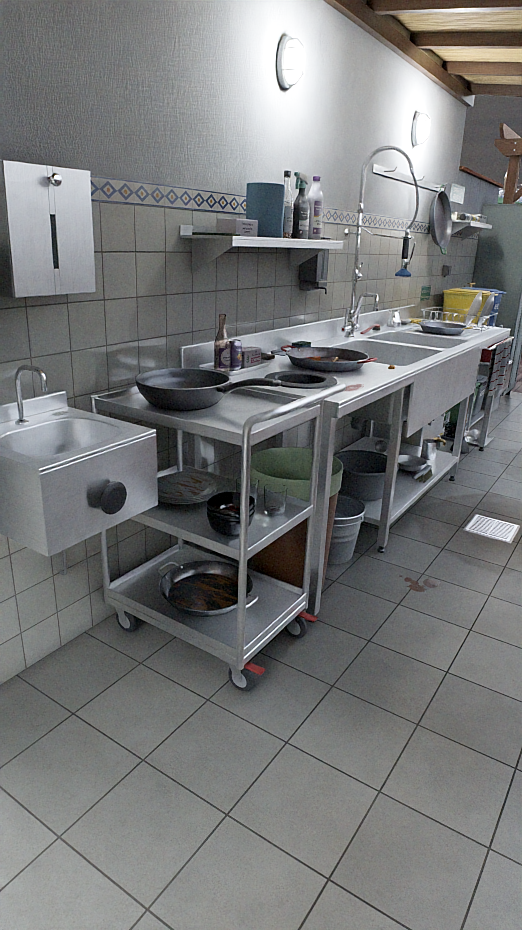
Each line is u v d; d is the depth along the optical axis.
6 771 1.605
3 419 1.695
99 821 1.477
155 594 2.164
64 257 1.611
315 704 1.895
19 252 1.495
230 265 2.429
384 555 2.831
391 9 2.790
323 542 2.193
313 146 2.752
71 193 1.580
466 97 4.183
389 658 2.120
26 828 1.447
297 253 2.756
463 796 1.580
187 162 2.097
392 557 2.815
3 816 1.475
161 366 2.224
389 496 2.739
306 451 2.546
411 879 1.359
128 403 1.937
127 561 2.316
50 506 1.424
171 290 2.173
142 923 1.248
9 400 1.714
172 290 2.178
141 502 1.700
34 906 1.270
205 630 1.974
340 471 2.305
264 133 2.424
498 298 4.806
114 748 1.699
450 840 1.456
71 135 1.684
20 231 1.483
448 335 3.633
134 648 2.126
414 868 1.385
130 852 1.402
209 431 1.655
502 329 3.977
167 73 1.922
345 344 3.174
